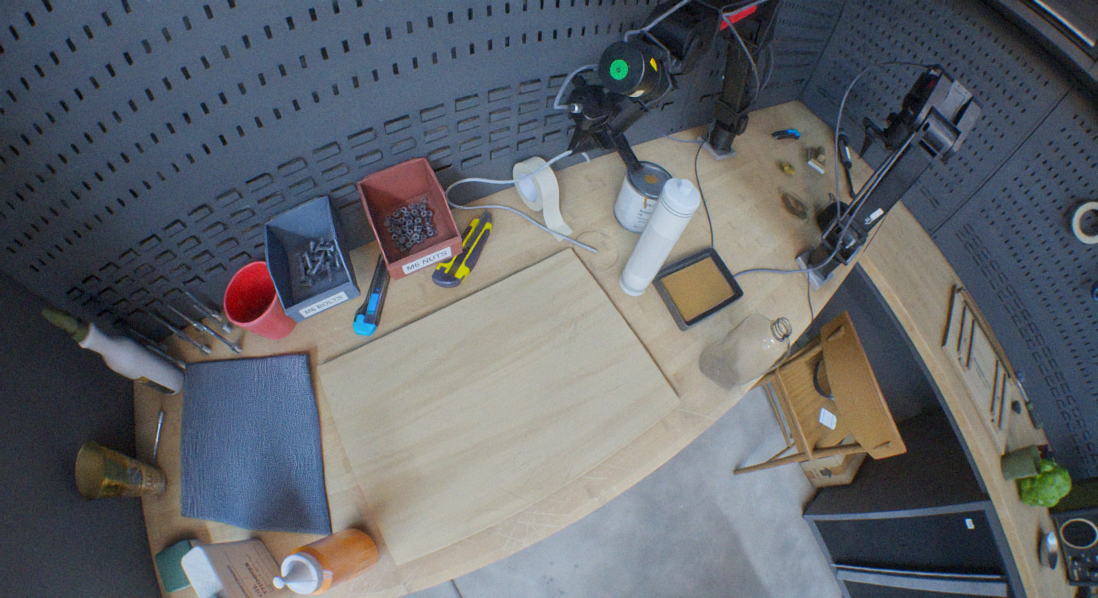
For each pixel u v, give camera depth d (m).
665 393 0.450
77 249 0.285
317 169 0.449
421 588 0.327
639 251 0.478
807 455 0.768
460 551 0.357
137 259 0.366
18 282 0.230
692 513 1.064
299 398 0.458
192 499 0.351
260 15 0.261
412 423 0.438
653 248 0.449
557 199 0.610
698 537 1.004
